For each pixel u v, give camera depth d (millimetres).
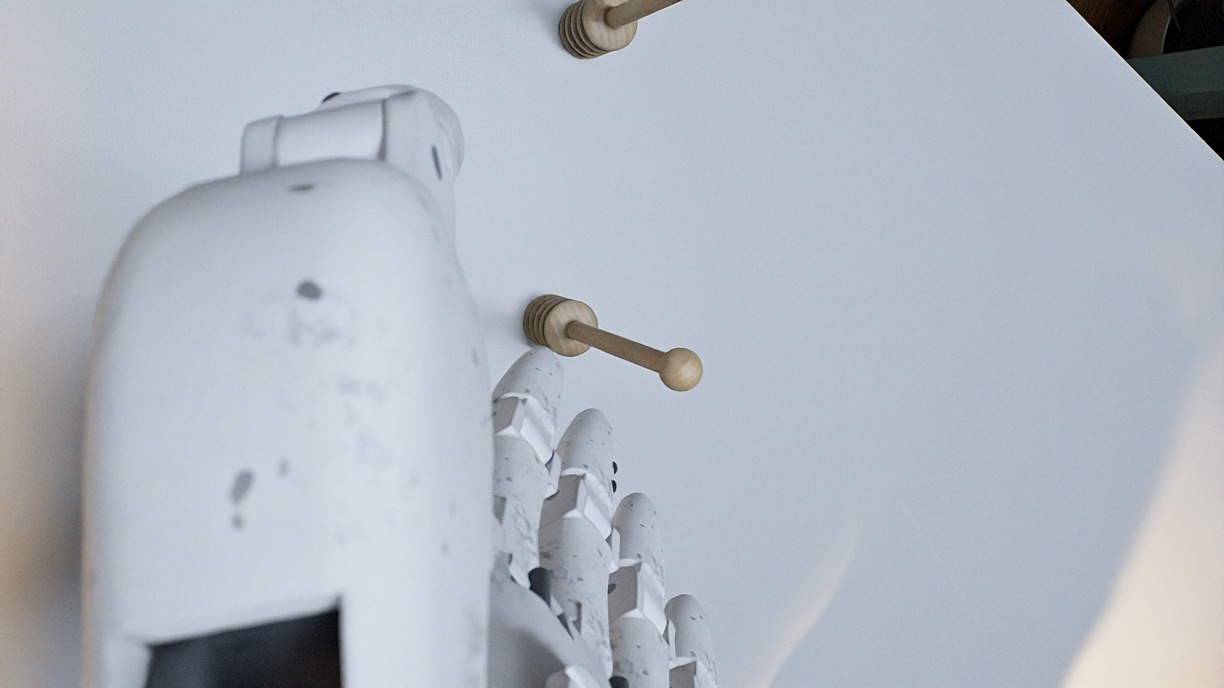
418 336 51
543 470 151
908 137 409
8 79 271
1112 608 512
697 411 384
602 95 347
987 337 446
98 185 284
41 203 279
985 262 438
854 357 414
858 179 401
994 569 470
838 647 435
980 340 444
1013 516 470
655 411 376
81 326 288
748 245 383
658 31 353
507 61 331
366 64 311
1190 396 514
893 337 422
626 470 374
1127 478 502
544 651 94
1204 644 551
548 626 101
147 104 287
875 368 420
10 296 279
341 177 54
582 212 351
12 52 271
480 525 57
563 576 143
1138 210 476
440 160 80
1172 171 482
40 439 288
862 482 426
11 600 291
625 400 370
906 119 407
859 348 415
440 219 63
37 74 274
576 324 320
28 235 279
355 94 85
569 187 347
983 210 433
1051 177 448
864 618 439
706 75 364
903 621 449
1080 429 482
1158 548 521
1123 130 464
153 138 289
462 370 58
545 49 336
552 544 153
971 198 429
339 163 56
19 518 288
